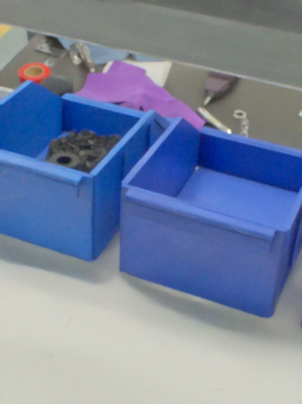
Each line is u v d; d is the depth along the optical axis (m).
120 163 0.499
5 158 0.467
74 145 0.578
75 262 0.501
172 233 0.451
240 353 0.438
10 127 0.548
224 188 0.569
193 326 0.455
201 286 0.465
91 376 0.419
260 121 1.220
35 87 0.567
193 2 0.138
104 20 0.141
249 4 0.135
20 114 0.557
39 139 0.597
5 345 0.436
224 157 0.582
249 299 0.454
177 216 0.432
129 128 0.605
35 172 0.460
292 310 0.471
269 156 0.564
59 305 0.466
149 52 0.141
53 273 0.491
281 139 1.184
